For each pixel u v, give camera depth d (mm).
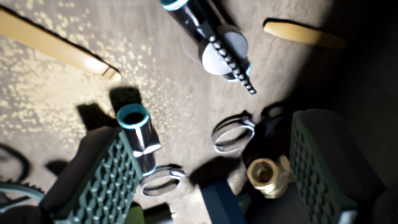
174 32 192
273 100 314
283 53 256
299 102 312
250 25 213
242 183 496
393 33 273
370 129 320
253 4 199
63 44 163
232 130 331
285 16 220
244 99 290
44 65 173
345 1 234
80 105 209
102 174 67
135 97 226
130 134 217
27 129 208
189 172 376
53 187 62
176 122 275
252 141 377
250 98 293
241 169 441
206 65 168
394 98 285
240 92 277
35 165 243
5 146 213
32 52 164
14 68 167
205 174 402
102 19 165
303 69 289
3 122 195
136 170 88
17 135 209
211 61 167
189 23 155
